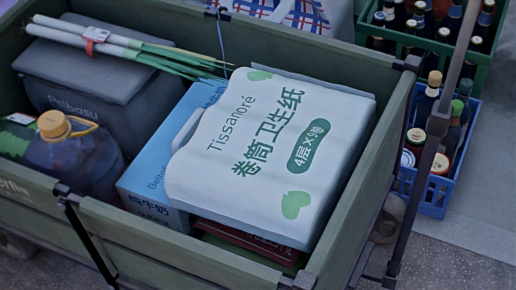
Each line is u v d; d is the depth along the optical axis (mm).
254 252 1130
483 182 1647
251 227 970
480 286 1460
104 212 917
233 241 1093
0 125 1165
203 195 973
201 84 1255
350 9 1842
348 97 1074
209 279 1011
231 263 870
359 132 1043
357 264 1262
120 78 1193
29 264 1472
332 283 1044
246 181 960
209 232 1167
